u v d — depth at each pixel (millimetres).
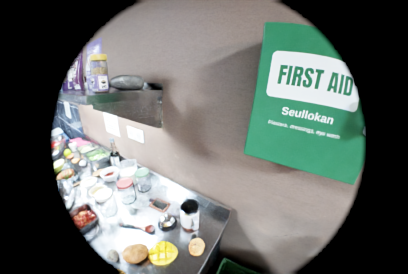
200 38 495
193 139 673
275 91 321
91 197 703
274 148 367
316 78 270
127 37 669
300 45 263
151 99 648
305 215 518
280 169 514
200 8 453
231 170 624
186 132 680
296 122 321
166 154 810
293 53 276
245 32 418
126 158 1013
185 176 792
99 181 833
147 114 651
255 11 380
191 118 637
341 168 297
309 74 275
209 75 529
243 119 522
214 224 646
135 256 430
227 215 678
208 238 578
